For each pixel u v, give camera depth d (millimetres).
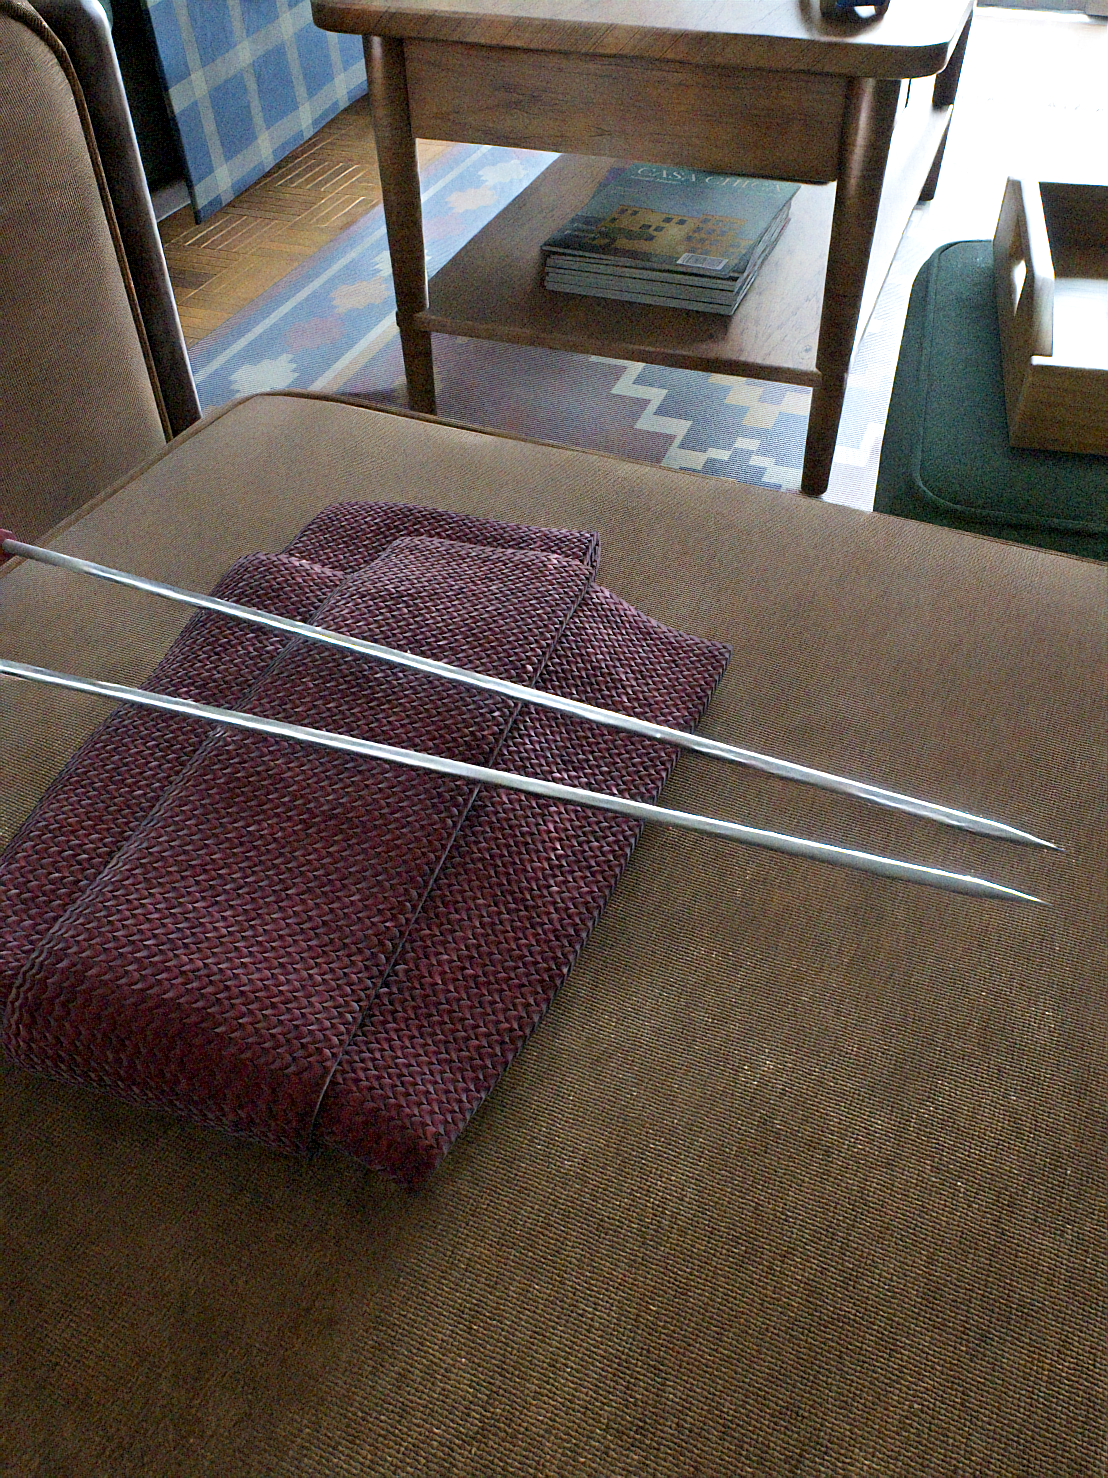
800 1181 265
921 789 350
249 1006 258
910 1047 290
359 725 323
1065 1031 291
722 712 372
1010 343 657
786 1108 279
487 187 1899
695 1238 256
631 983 308
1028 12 2647
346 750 309
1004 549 439
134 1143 275
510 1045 274
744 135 1043
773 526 444
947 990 301
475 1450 227
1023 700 375
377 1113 250
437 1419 231
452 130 1124
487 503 458
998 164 1951
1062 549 595
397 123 1128
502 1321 245
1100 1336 242
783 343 1199
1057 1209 260
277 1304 248
